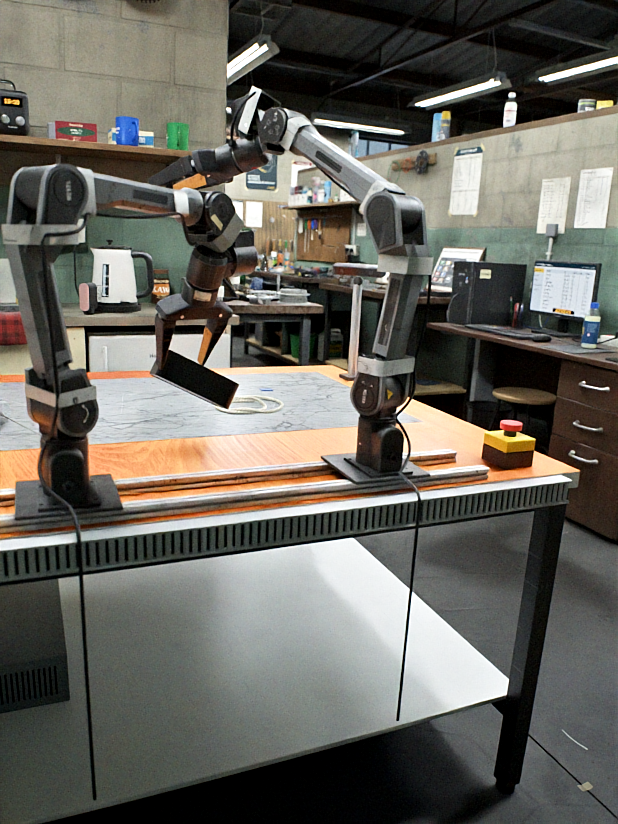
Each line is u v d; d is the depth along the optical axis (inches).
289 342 236.20
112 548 34.12
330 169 41.25
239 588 69.07
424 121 351.47
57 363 33.38
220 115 101.12
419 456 47.10
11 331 78.18
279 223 331.97
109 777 43.52
